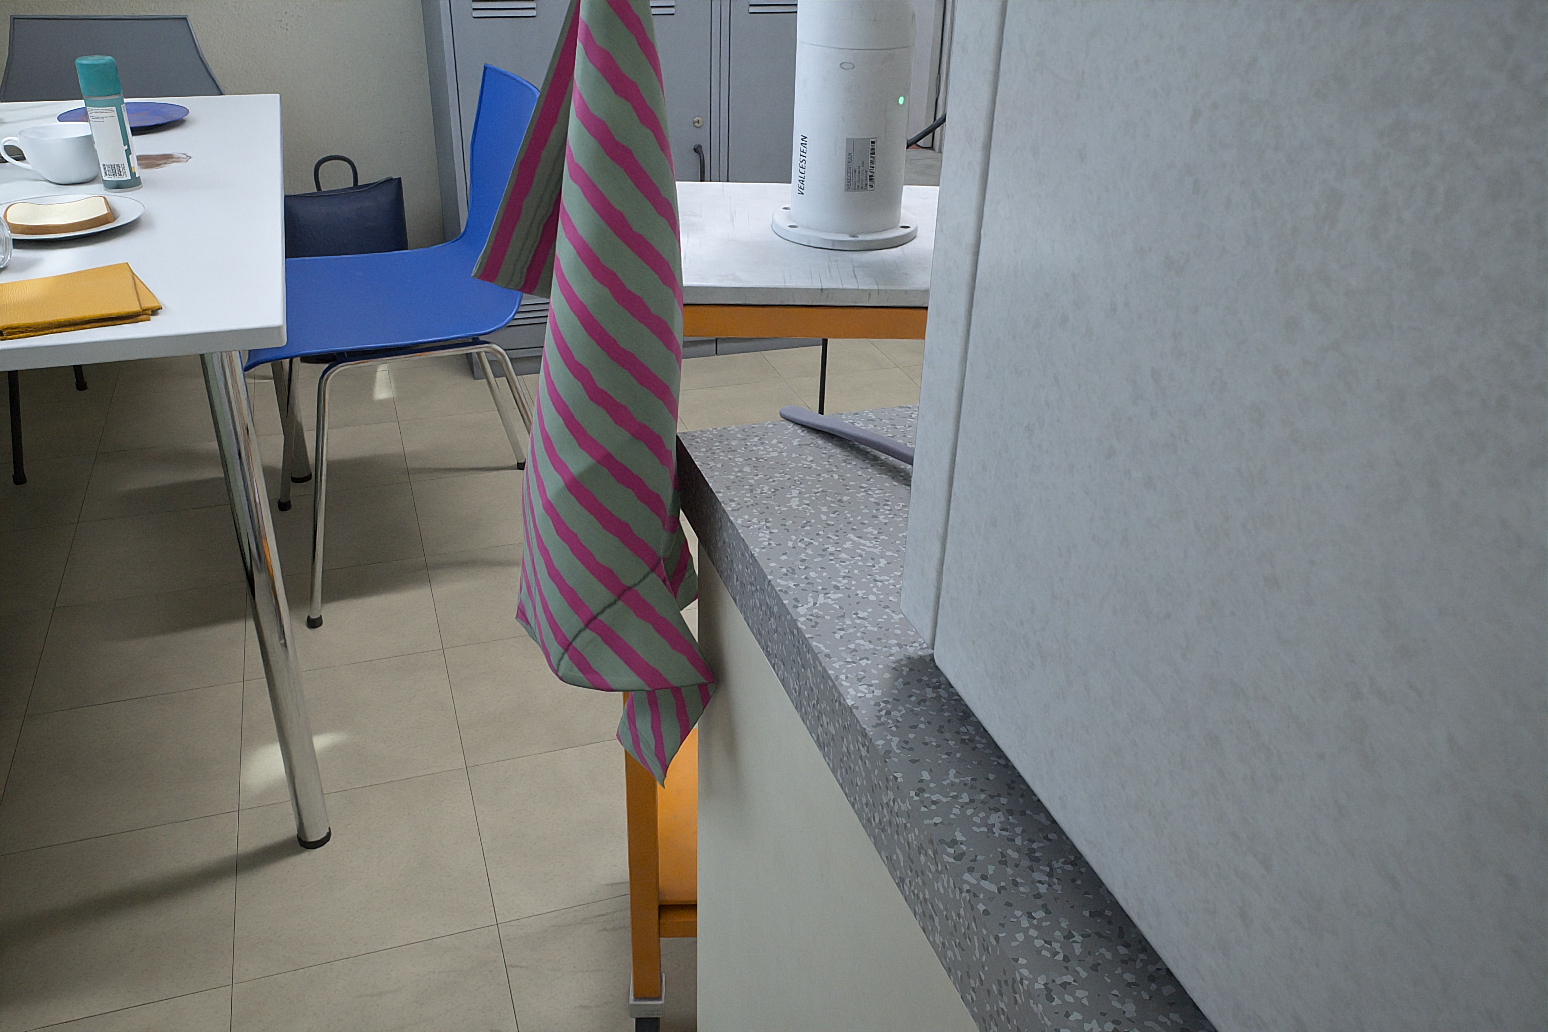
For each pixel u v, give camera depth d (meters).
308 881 1.578
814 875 0.515
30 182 1.682
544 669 1.981
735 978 0.679
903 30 0.978
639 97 0.521
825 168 1.019
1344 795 0.258
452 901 1.556
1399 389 0.230
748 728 0.583
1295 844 0.274
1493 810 0.222
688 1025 1.406
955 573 0.419
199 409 2.788
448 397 2.882
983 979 0.368
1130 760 0.333
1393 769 0.244
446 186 2.974
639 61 0.517
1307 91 0.242
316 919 1.525
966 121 0.373
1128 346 0.308
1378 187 0.228
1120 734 0.336
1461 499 0.220
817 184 1.029
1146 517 0.311
